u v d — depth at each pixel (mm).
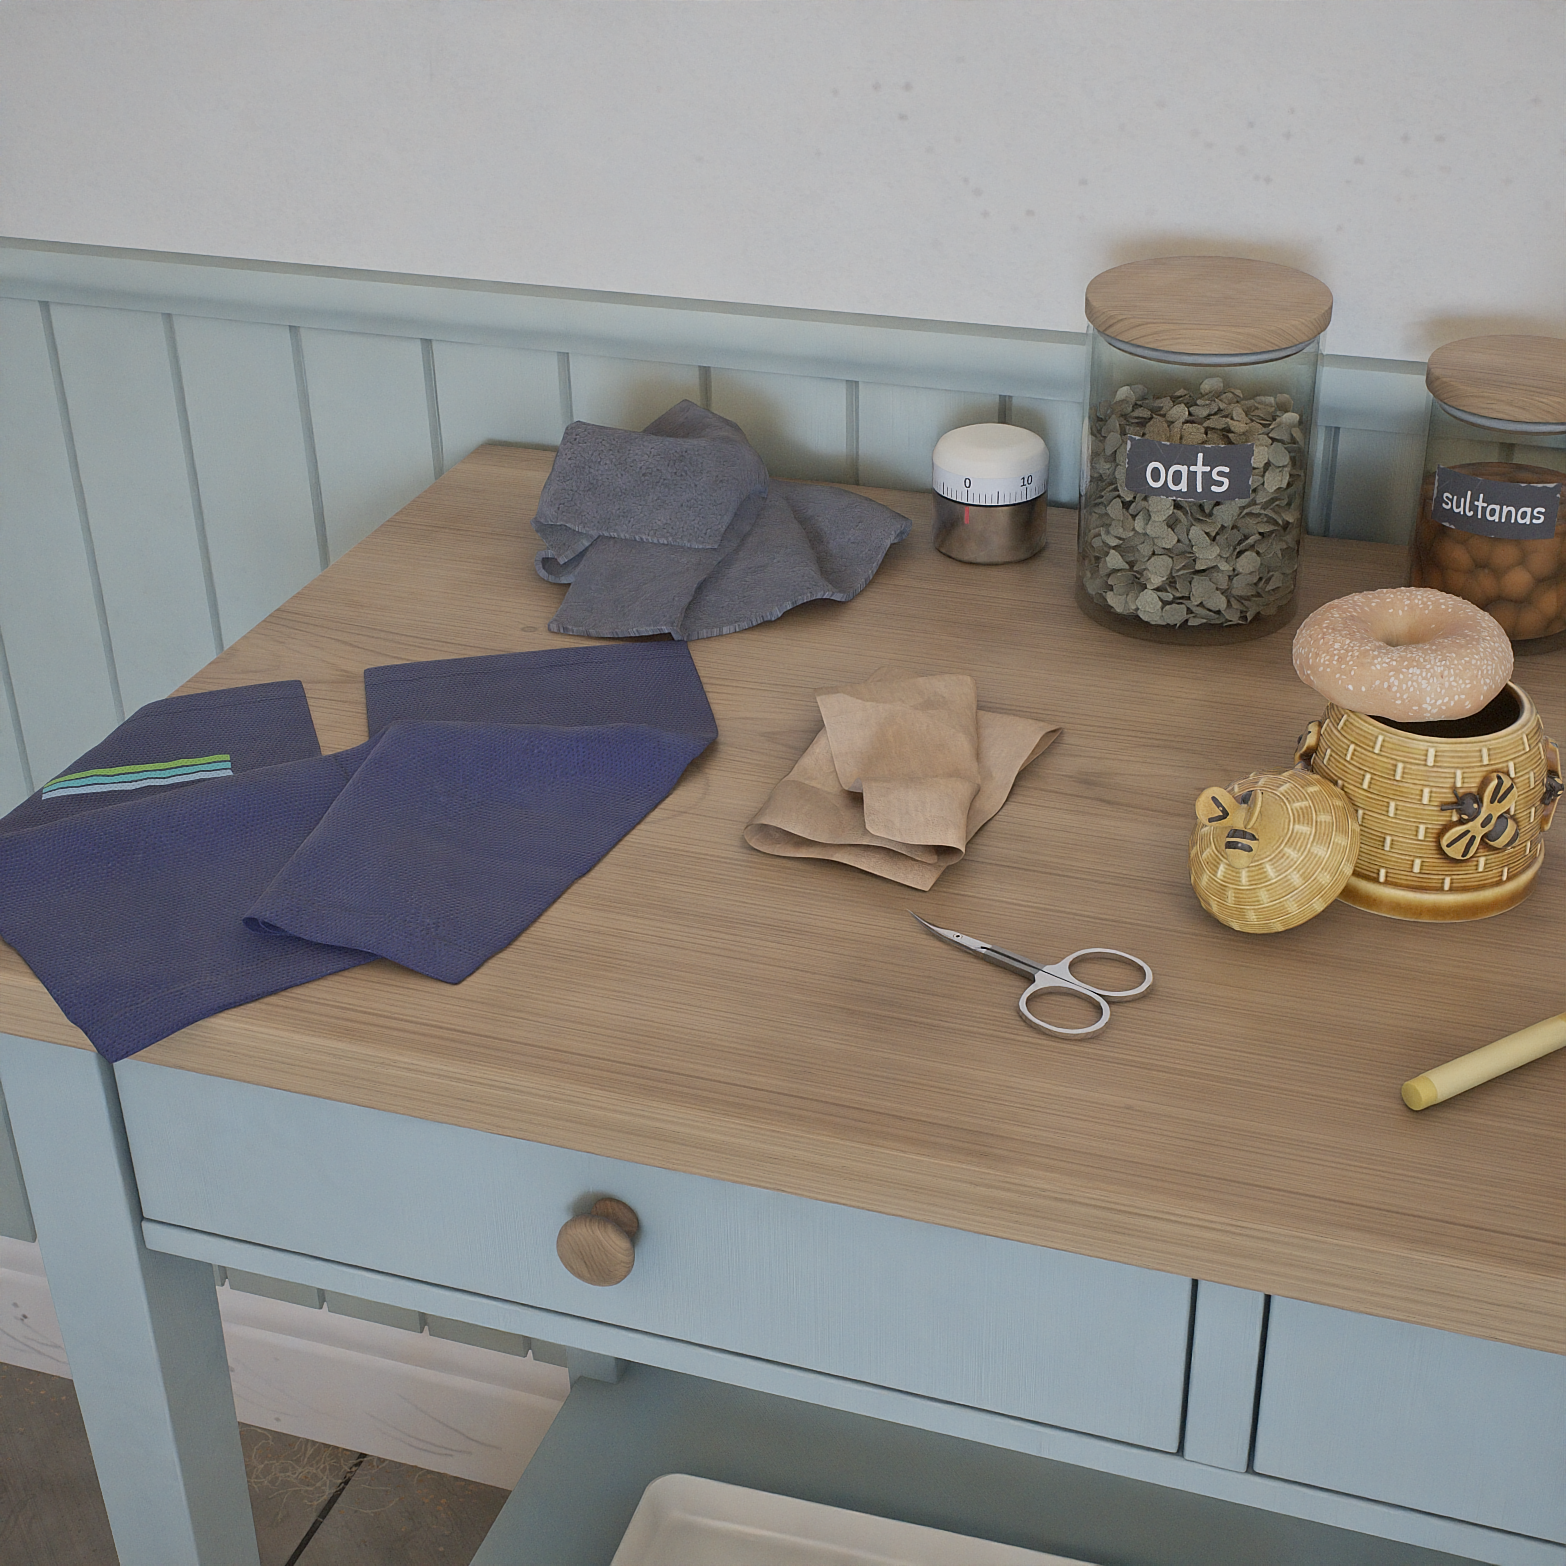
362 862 941
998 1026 853
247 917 907
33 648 1609
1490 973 878
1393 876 906
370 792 983
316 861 939
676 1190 884
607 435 1198
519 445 1401
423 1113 858
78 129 1405
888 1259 865
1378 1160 782
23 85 1403
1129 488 1102
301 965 894
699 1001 871
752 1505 1523
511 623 1167
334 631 1162
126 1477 1081
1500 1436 811
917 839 933
